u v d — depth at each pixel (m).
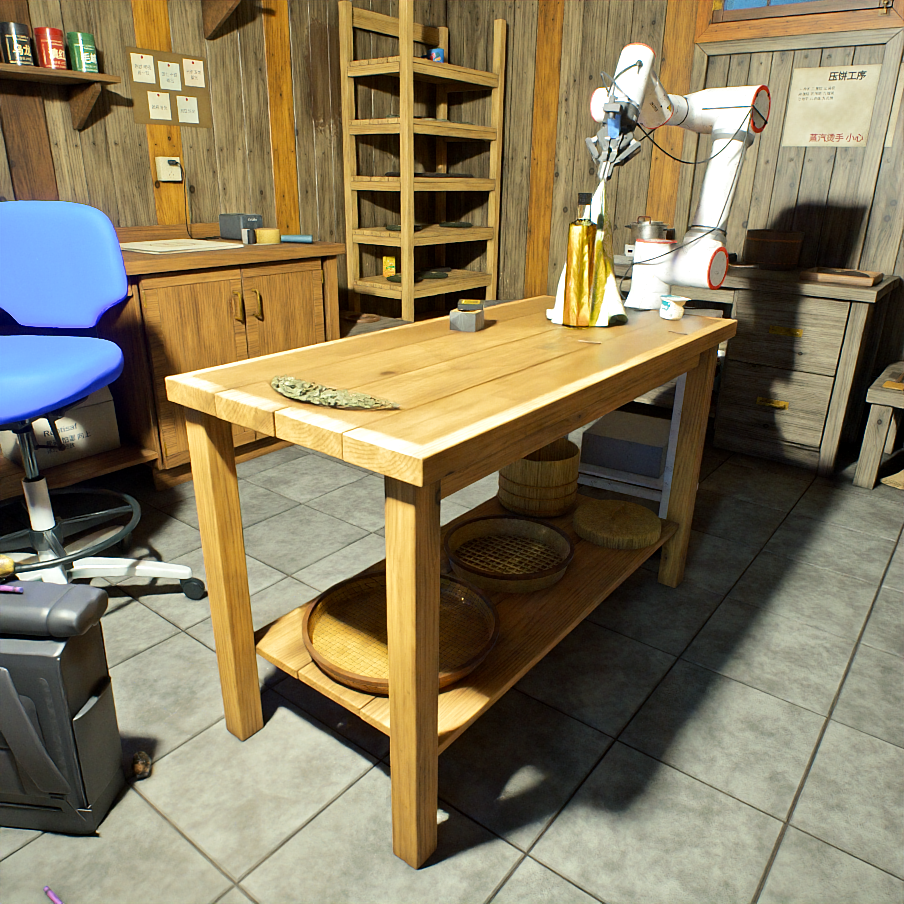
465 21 3.755
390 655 1.024
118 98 2.585
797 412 2.726
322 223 3.487
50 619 1.063
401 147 3.216
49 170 2.440
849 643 1.742
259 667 1.622
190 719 1.461
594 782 1.328
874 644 1.740
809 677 1.619
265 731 1.435
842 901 1.106
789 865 1.166
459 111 3.933
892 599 1.932
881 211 2.865
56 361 1.481
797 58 2.890
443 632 1.417
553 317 1.637
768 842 1.208
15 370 1.410
